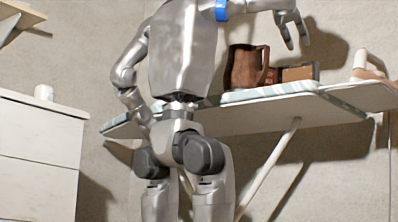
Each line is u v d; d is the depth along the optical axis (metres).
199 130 1.488
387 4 1.805
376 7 1.830
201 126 1.499
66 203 1.605
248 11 1.498
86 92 2.294
